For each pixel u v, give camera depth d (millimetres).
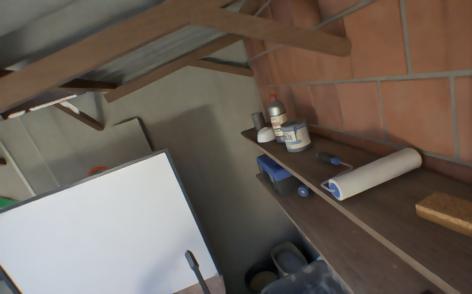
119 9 662
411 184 591
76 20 637
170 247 1425
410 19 531
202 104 1825
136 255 1400
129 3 661
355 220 558
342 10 711
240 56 1795
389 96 665
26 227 1257
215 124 1878
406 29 553
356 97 794
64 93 1358
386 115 700
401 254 438
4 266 1285
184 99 1792
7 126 1619
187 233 1423
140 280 1443
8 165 1674
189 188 1960
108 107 1709
